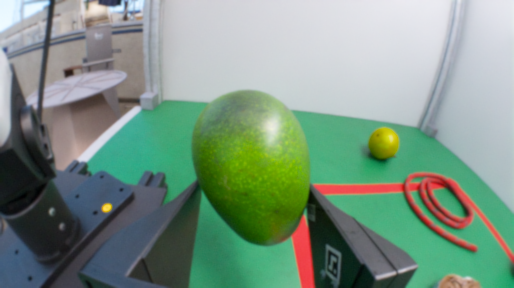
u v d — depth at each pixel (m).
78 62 2.130
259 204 0.090
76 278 0.090
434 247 0.198
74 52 2.034
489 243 0.182
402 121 0.628
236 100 0.095
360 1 0.427
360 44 0.490
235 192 0.088
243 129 0.087
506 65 0.270
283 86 0.542
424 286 0.150
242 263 0.180
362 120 0.597
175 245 0.078
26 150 0.059
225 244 0.196
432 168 0.391
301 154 0.097
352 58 0.510
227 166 0.087
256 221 0.096
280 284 0.164
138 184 0.209
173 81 0.507
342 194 0.290
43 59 0.084
